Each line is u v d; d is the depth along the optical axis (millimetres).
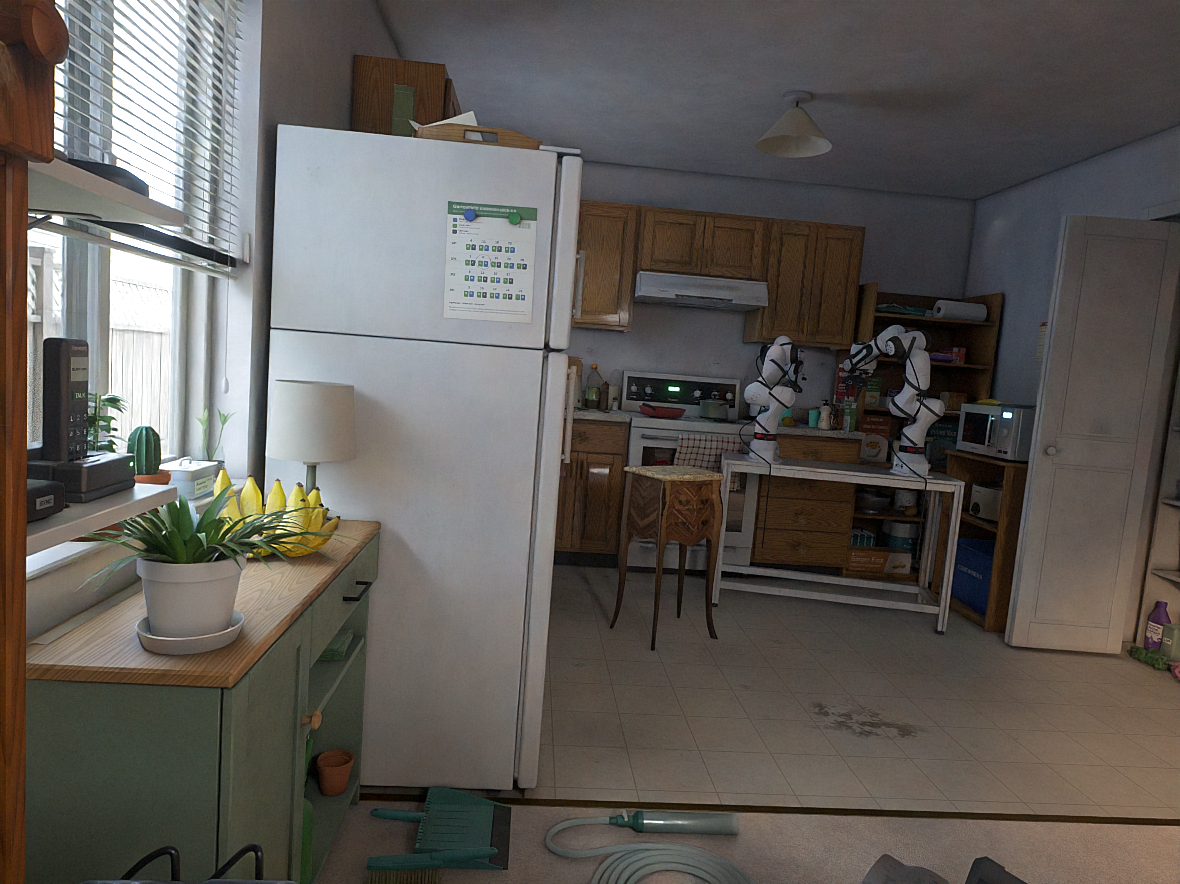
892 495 4979
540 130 4084
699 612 3676
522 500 1884
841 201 4768
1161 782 2347
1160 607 3587
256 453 1851
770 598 4007
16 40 410
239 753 993
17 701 487
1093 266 3319
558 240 1827
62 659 951
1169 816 2153
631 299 4434
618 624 3411
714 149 4181
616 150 4346
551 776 2109
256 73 1705
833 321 4516
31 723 945
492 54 3118
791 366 4343
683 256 4411
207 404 1759
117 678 939
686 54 2970
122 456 859
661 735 2398
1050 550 3445
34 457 797
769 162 4347
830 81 3124
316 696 1522
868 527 4990
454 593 1897
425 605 1894
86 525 729
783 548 4349
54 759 952
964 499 4184
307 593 1277
